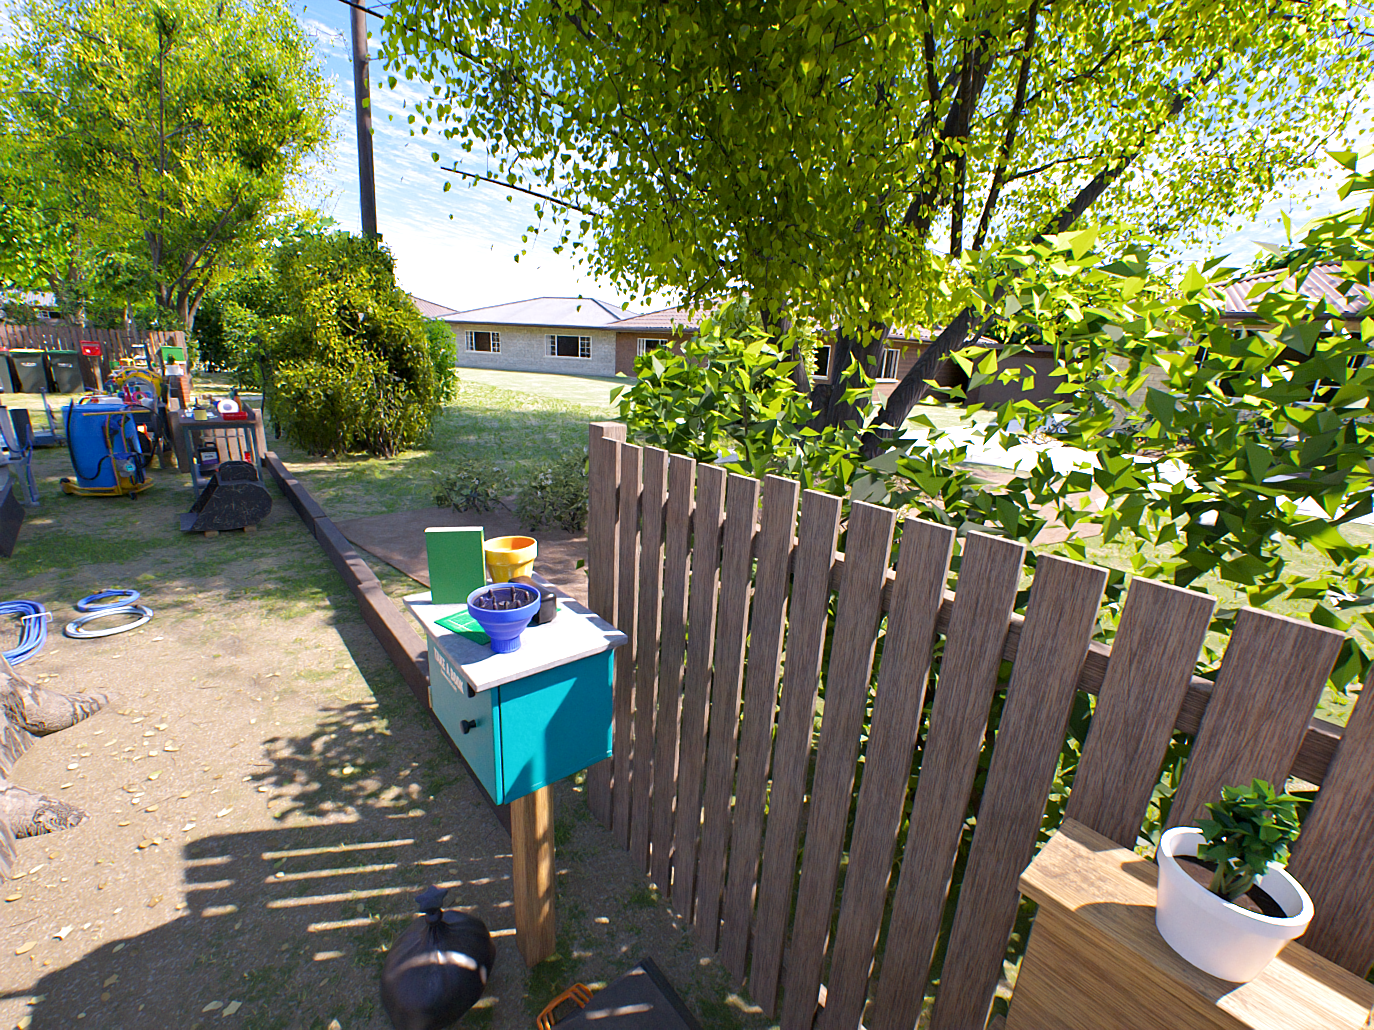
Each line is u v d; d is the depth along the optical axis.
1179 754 1.592
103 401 7.246
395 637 3.159
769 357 2.106
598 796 2.202
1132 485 2.002
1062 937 0.763
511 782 1.300
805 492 1.238
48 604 3.746
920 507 2.370
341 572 4.369
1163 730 0.813
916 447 2.676
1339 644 0.672
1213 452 1.436
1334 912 0.708
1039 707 0.937
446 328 14.389
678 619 1.651
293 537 5.156
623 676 1.930
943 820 1.096
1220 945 0.548
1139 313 1.570
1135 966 0.584
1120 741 0.855
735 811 1.577
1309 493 1.371
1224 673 0.754
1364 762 0.671
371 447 8.672
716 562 1.494
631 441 2.457
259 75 13.740
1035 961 0.795
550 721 1.327
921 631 1.076
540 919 1.707
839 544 2.016
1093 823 0.899
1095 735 0.879
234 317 15.559
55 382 14.267
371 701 2.932
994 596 0.964
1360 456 1.330
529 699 1.275
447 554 1.451
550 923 1.737
